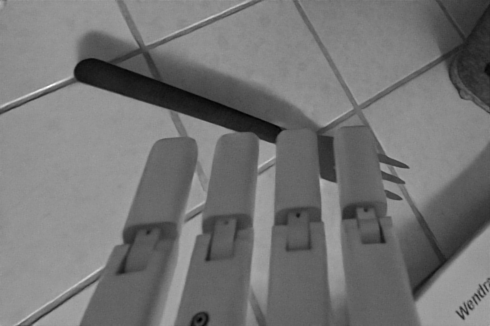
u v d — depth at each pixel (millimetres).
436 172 284
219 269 113
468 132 299
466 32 329
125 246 121
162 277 113
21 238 232
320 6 312
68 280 229
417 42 317
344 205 132
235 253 117
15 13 270
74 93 260
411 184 278
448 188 282
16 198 237
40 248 232
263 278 244
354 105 291
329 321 104
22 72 259
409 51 313
